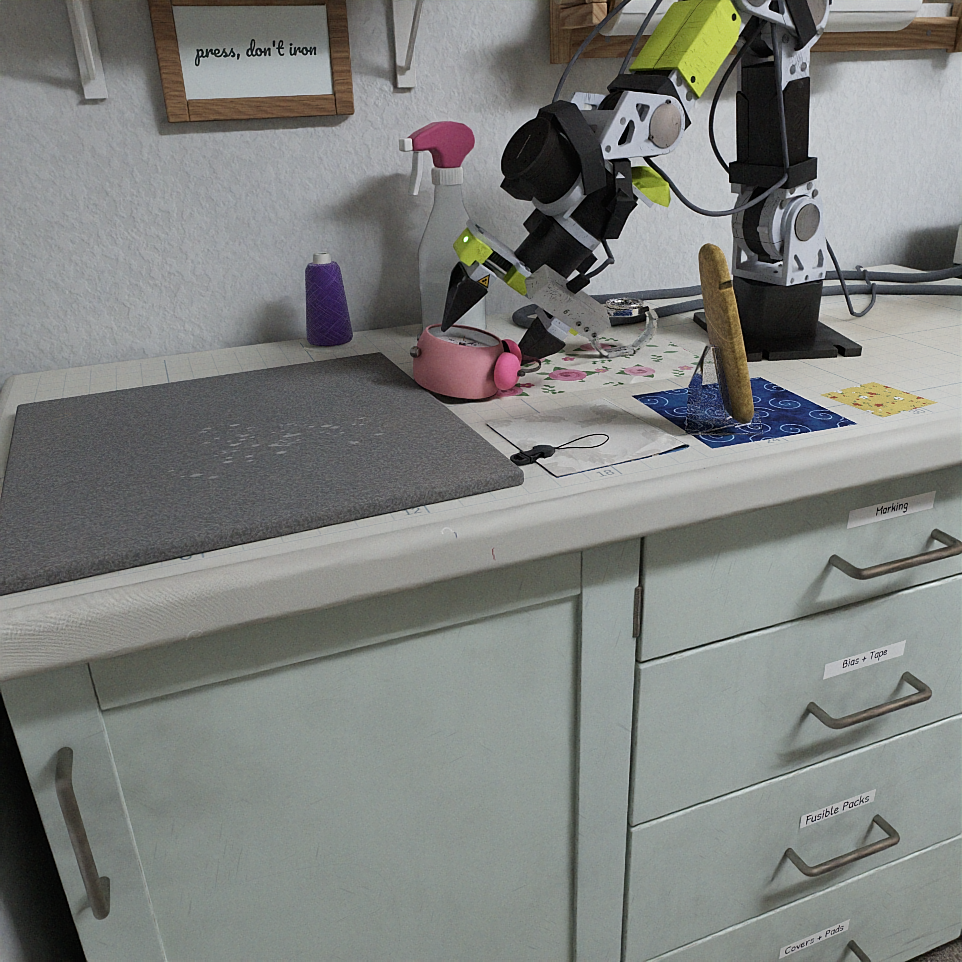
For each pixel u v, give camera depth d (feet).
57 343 3.176
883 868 3.362
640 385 2.770
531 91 3.459
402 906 2.512
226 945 2.326
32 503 2.011
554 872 2.698
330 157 3.278
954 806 3.378
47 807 1.957
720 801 2.836
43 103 2.888
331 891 2.390
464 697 2.304
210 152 3.124
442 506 2.022
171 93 2.959
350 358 3.005
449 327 2.704
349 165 3.313
